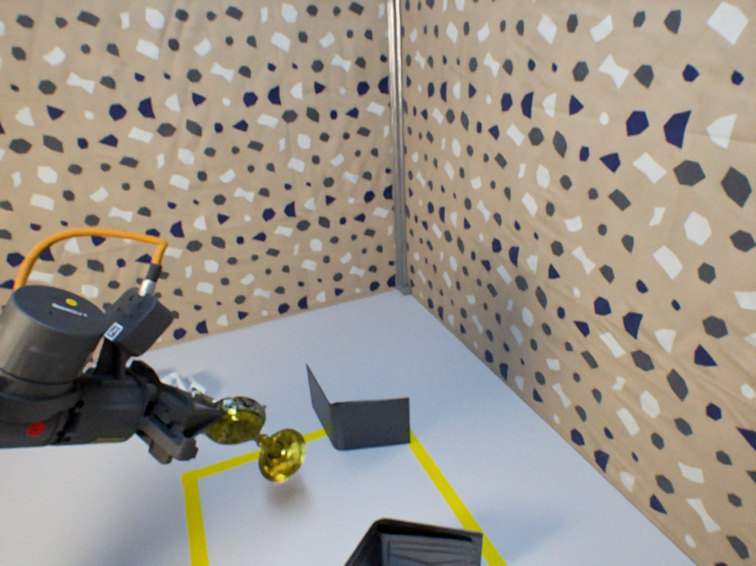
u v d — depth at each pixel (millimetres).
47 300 337
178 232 905
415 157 959
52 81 741
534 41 596
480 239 807
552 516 606
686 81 436
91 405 372
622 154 515
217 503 648
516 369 794
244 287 1002
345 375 876
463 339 942
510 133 677
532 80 614
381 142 991
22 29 703
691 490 529
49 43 721
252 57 835
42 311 322
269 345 973
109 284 894
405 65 913
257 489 665
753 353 435
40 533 621
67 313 337
